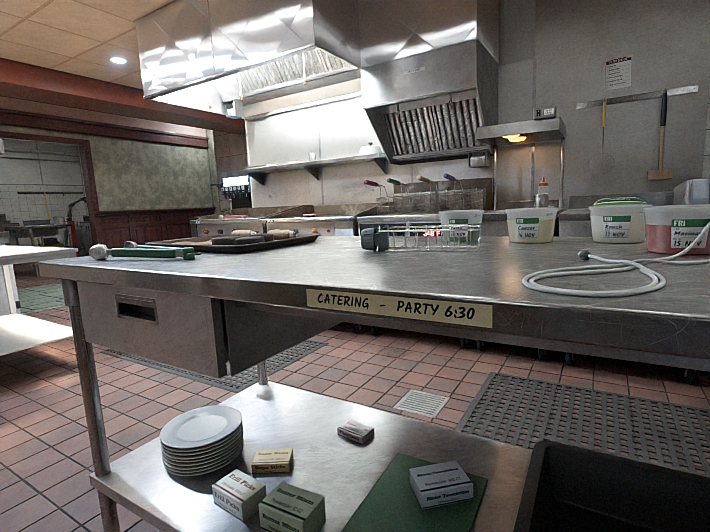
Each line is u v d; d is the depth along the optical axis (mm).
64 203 10125
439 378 2289
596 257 639
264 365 1659
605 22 2640
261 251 1036
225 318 745
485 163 3044
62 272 968
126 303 872
